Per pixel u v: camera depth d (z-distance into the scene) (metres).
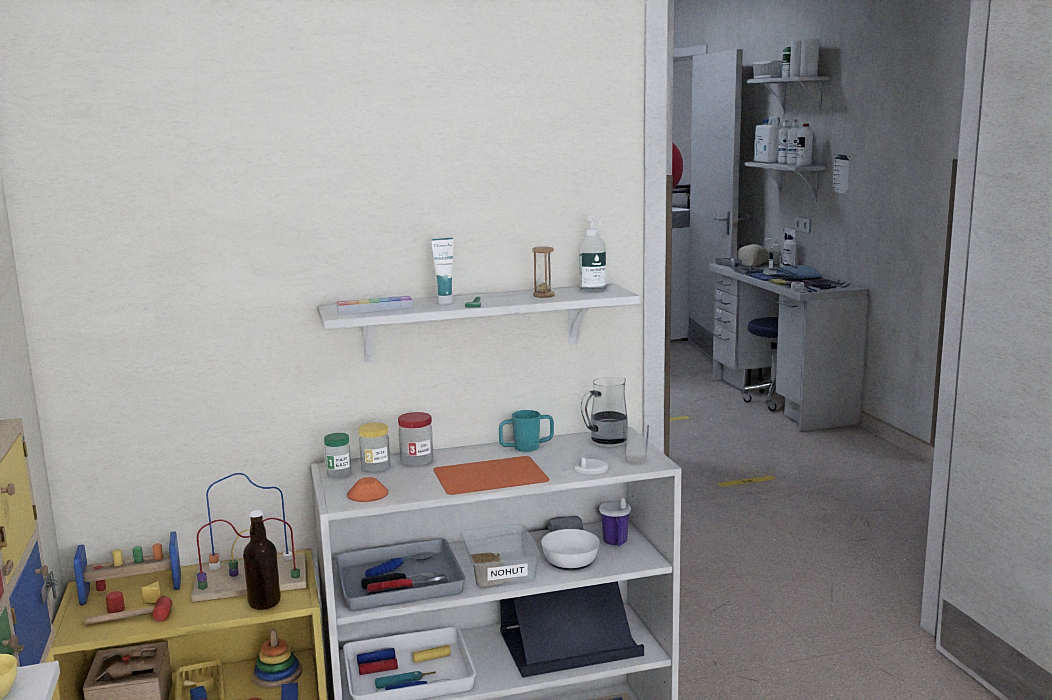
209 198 2.369
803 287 5.331
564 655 2.602
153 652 2.505
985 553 3.005
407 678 2.531
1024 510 2.832
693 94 7.036
